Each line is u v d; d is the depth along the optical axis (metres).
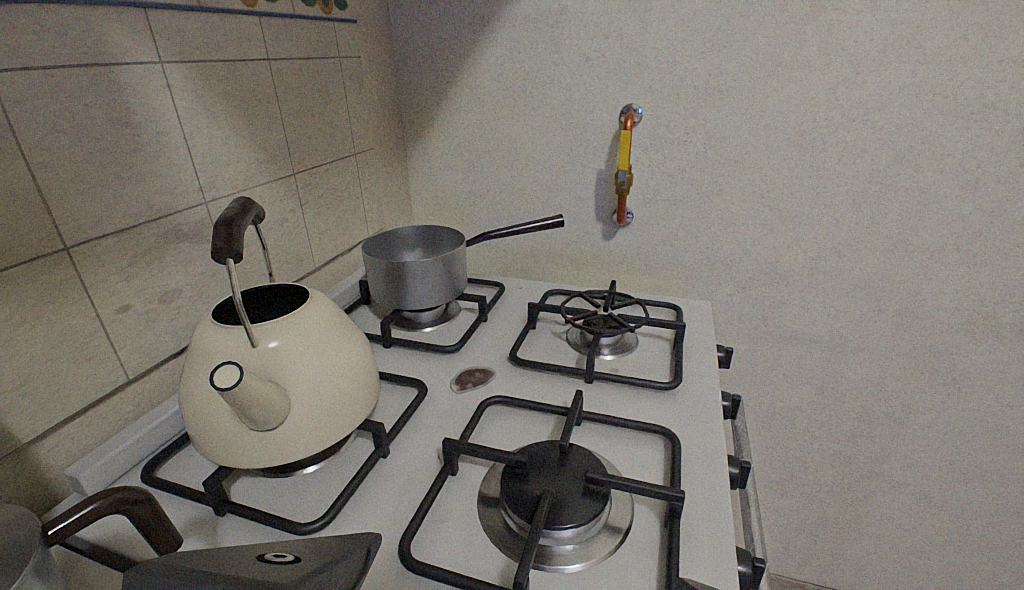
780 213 0.805
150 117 0.482
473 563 0.375
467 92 0.880
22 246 0.397
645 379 0.554
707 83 0.754
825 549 1.088
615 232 0.912
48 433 0.438
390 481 0.449
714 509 0.413
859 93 0.697
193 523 0.412
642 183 0.855
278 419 0.384
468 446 0.431
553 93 0.834
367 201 0.858
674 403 0.539
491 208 0.970
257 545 0.099
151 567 0.076
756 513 0.559
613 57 0.779
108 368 0.474
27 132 0.389
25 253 0.399
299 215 0.701
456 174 0.961
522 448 0.451
